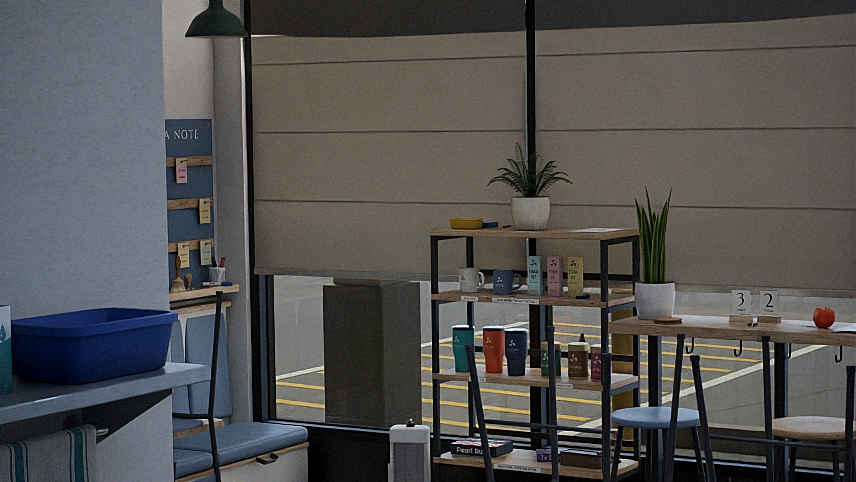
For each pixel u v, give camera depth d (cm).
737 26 671.6
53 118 228.2
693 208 685.0
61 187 229.8
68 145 230.7
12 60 221.8
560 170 713.0
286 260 784.0
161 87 246.0
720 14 674.6
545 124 715.2
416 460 729.0
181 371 222.9
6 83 221.0
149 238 244.7
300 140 776.0
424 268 748.2
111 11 237.0
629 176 697.9
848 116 652.1
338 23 762.3
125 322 215.9
